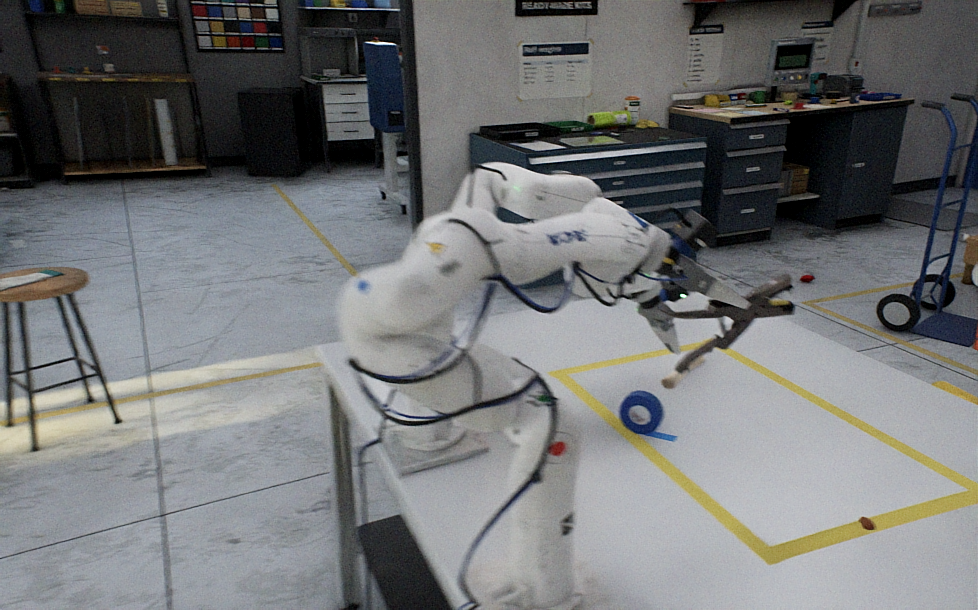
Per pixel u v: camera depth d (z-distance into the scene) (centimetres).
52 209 676.8
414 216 546.0
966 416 178.0
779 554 133.1
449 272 94.4
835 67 658.1
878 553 134.4
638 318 230.2
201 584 248.7
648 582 126.2
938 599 125.4
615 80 577.1
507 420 105.9
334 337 424.7
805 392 187.0
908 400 184.3
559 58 553.2
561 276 505.1
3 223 634.0
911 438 168.7
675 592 124.3
